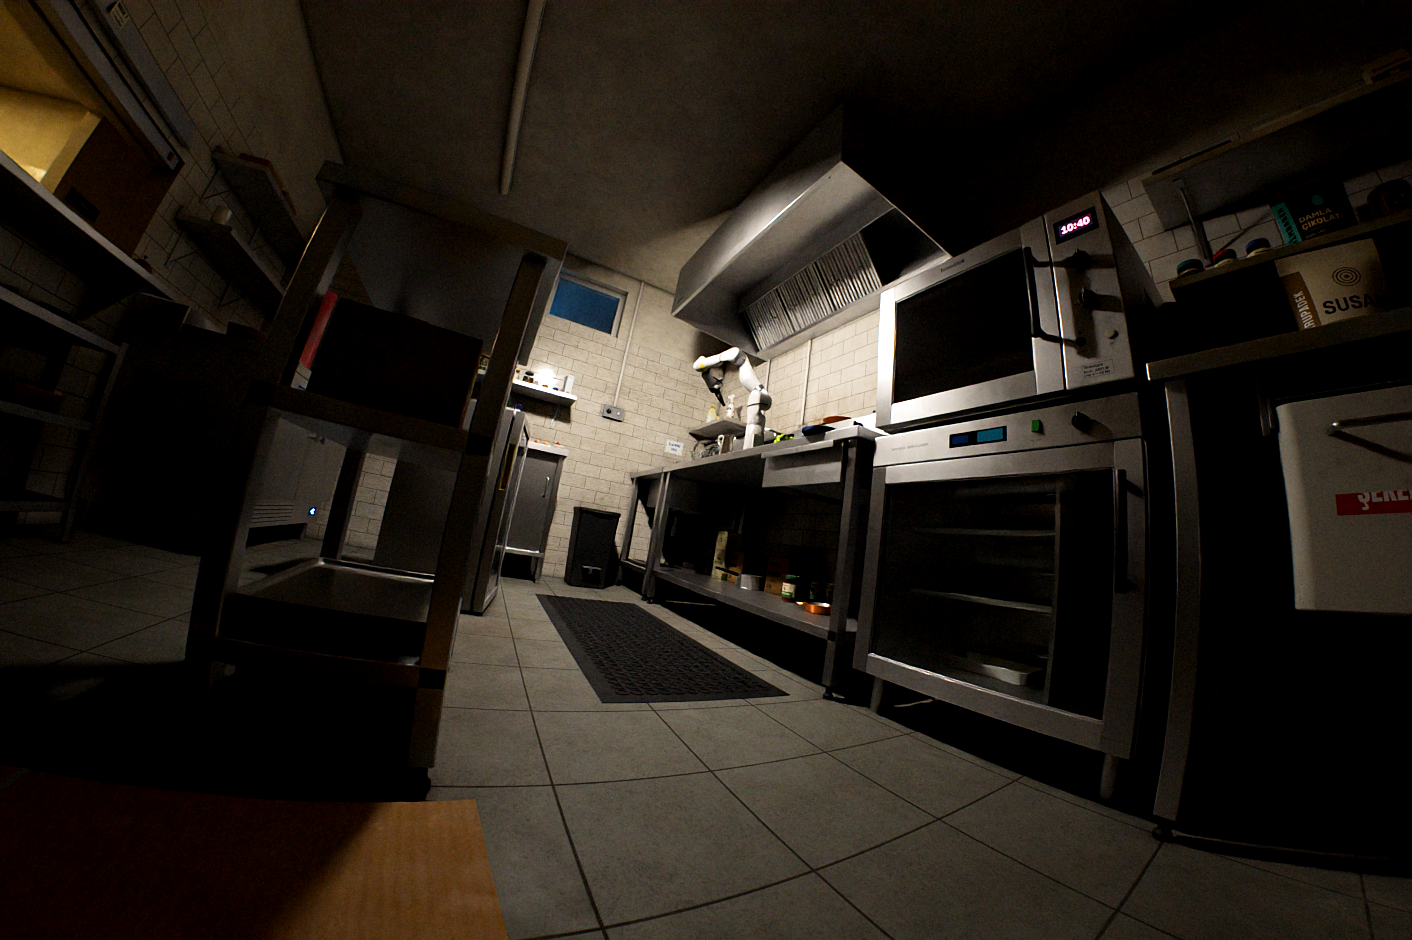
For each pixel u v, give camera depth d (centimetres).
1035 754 90.2
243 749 45.2
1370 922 21.7
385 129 218.9
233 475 44.6
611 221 297.3
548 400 317.7
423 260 70.7
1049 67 141.6
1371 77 53.1
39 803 15.9
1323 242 64.1
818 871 49.4
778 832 58.1
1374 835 35.6
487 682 97.7
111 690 42.2
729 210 272.3
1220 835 48.2
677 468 266.0
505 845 45.5
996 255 111.1
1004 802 68.2
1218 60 98.6
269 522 170.0
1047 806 65.7
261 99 144.4
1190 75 107.9
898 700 131.6
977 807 66.8
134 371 114.7
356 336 58.8
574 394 332.7
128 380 113.3
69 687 37.6
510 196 278.7
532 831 49.5
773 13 147.8
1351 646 61.1
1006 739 100.4
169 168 111.0
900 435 130.0
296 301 50.0
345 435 64.9
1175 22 105.3
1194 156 95.6
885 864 51.2
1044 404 98.0
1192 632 57.1
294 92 164.6
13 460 75.6
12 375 71.4
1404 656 51.0
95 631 53.7
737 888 45.0
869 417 168.6
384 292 84.1
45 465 88.3
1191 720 53.2
